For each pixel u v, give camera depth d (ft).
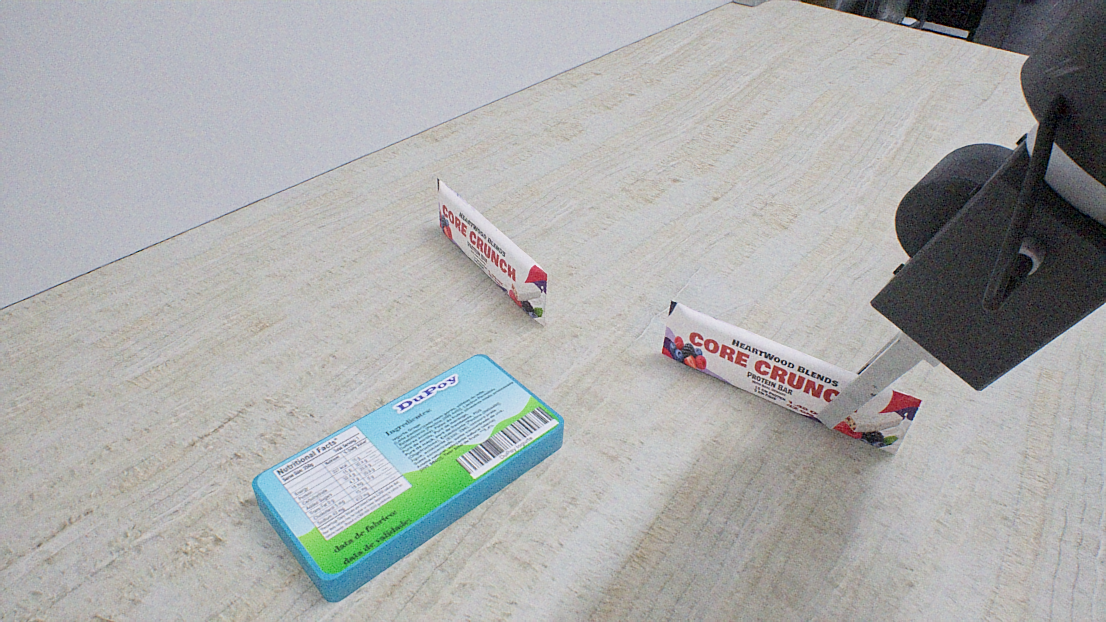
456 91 2.433
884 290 1.069
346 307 1.676
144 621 1.088
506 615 1.116
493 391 1.398
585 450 1.373
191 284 1.722
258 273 1.765
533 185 2.145
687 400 1.485
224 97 1.819
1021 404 1.510
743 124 2.527
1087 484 1.353
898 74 2.953
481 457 1.273
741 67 2.950
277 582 1.144
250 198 1.998
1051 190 0.894
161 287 1.709
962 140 2.490
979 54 3.175
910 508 1.297
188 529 1.212
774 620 1.125
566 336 1.625
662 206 2.078
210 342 1.568
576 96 2.663
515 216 2.008
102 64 1.575
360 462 1.255
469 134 2.391
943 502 1.310
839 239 1.976
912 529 1.263
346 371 1.514
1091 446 1.427
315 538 1.137
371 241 1.888
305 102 2.004
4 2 1.399
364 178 2.141
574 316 1.681
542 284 1.586
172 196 1.823
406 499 1.199
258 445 1.355
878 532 1.256
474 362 1.459
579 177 2.192
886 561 1.212
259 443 1.358
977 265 0.958
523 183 2.152
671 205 2.084
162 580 1.140
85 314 1.625
